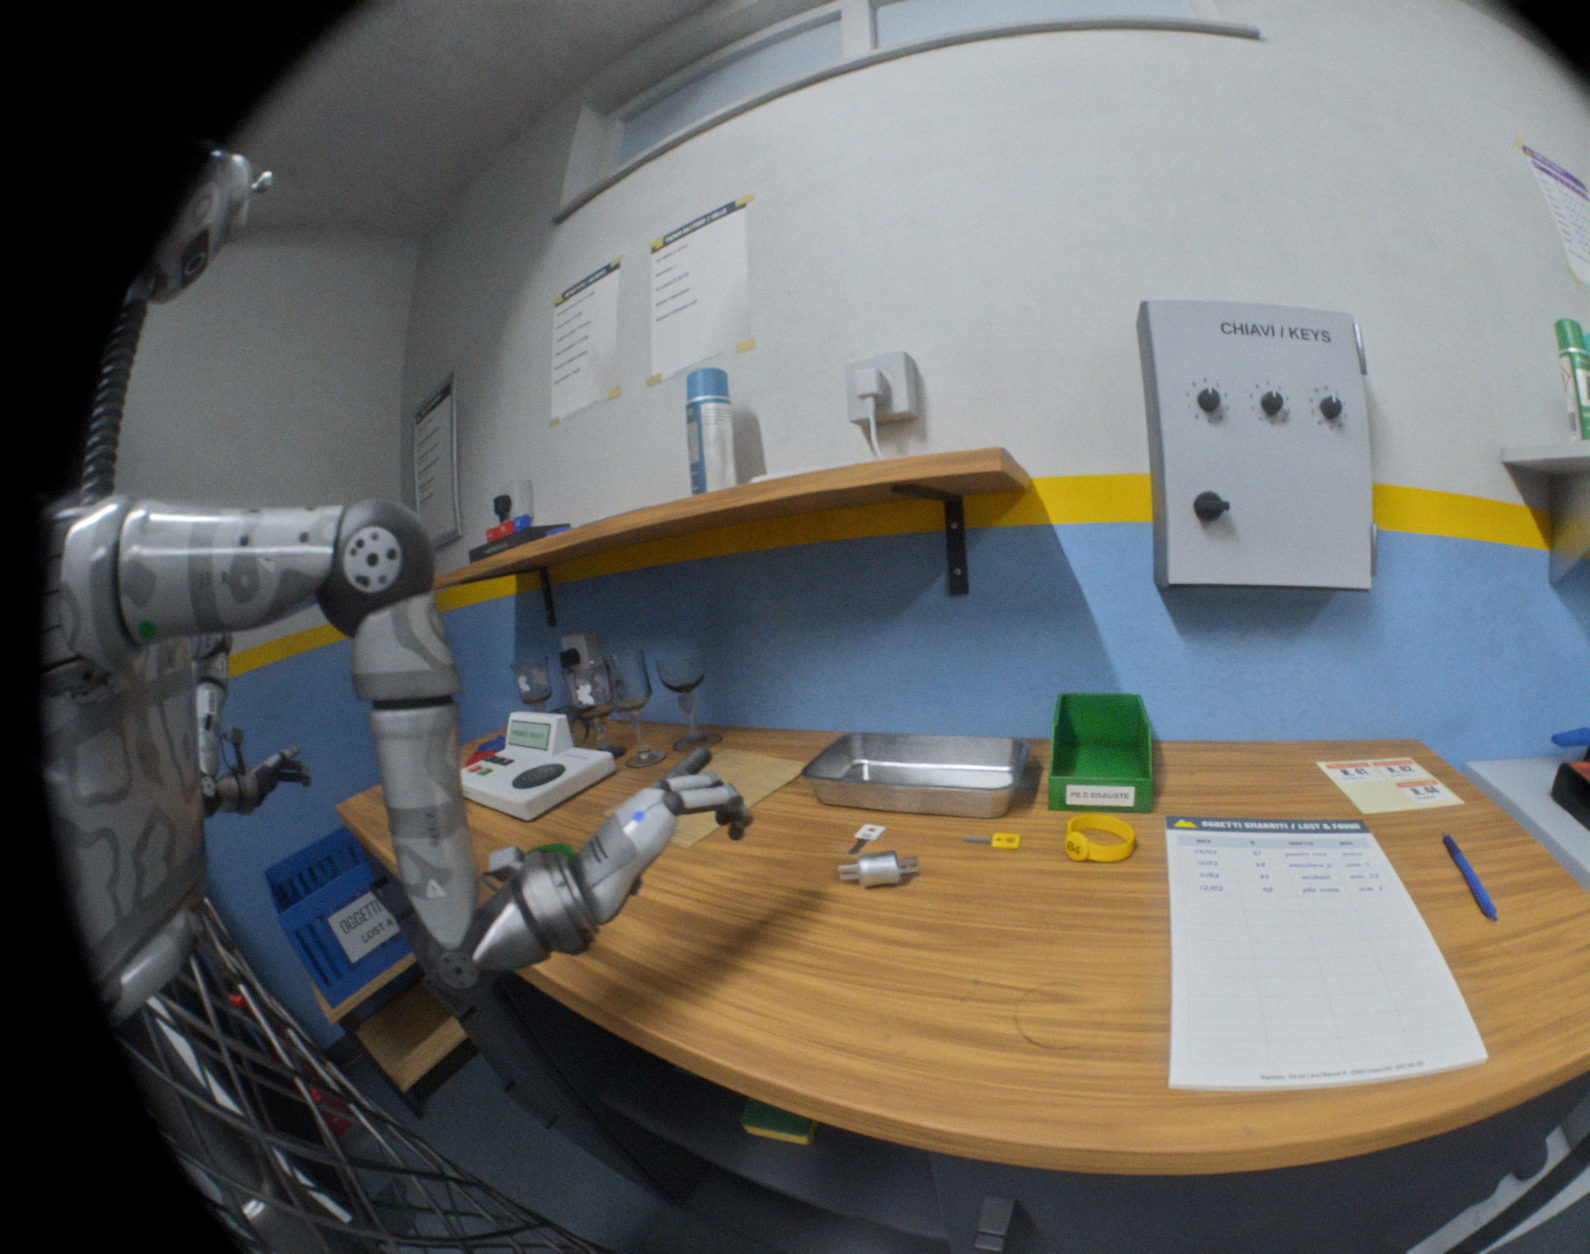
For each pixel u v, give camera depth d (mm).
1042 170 487
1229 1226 209
